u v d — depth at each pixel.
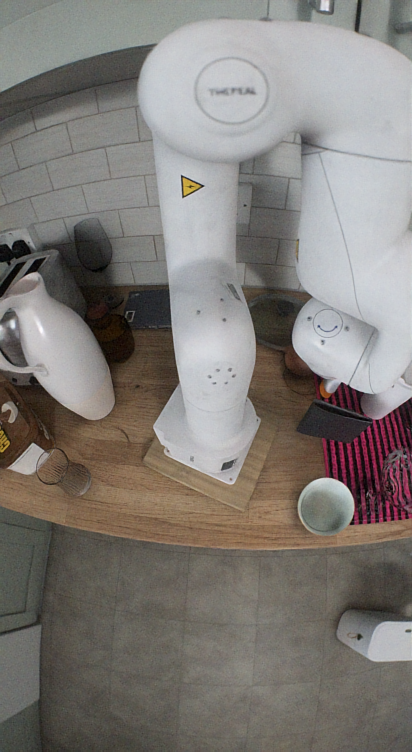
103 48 0.099
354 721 0.604
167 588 1.050
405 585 0.987
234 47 0.051
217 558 1.129
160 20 0.082
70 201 0.490
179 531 0.398
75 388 0.374
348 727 0.588
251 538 0.393
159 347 0.590
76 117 0.326
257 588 1.051
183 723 0.668
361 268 0.154
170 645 0.902
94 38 0.088
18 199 0.461
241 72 0.060
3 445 0.370
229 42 0.050
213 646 0.904
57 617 0.924
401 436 0.473
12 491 0.416
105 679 0.776
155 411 0.509
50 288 0.466
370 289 0.160
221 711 0.712
